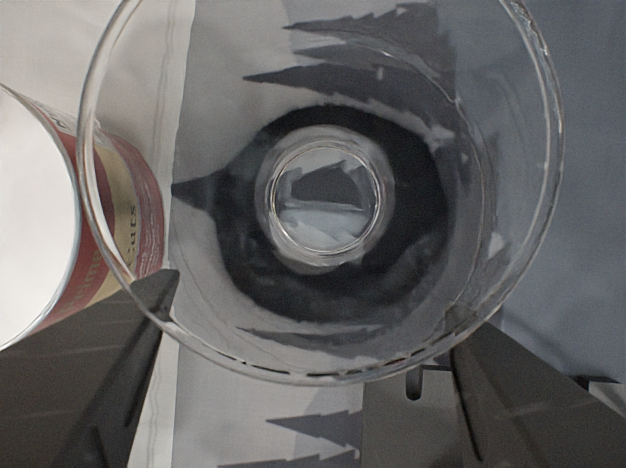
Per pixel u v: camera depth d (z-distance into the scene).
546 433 0.069
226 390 0.242
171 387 0.243
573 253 0.230
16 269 0.141
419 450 0.227
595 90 0.227
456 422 0.226
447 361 0.235
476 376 0.086
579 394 0.079
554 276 0.230
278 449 0.241
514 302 0.232
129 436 0.081
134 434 0.084
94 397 0.065
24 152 0.140
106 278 0.170
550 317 0.231
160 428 0.244
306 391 0.239
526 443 0.068
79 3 0.240
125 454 0.080
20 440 0.056
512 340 0.094
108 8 0.239
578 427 0.071
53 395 0.064
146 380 0.088
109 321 0.083
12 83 0.244
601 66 0.227
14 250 0.141
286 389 0.240
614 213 0.228
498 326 0.233
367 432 0.229
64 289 0.142
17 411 0.061
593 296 0.230
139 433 0.244
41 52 0.242
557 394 0.078
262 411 0.241
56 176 0.140
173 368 0.242
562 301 0.231
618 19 0.226
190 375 0.243
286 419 0.240
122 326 0.082
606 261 0.229
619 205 0.228
